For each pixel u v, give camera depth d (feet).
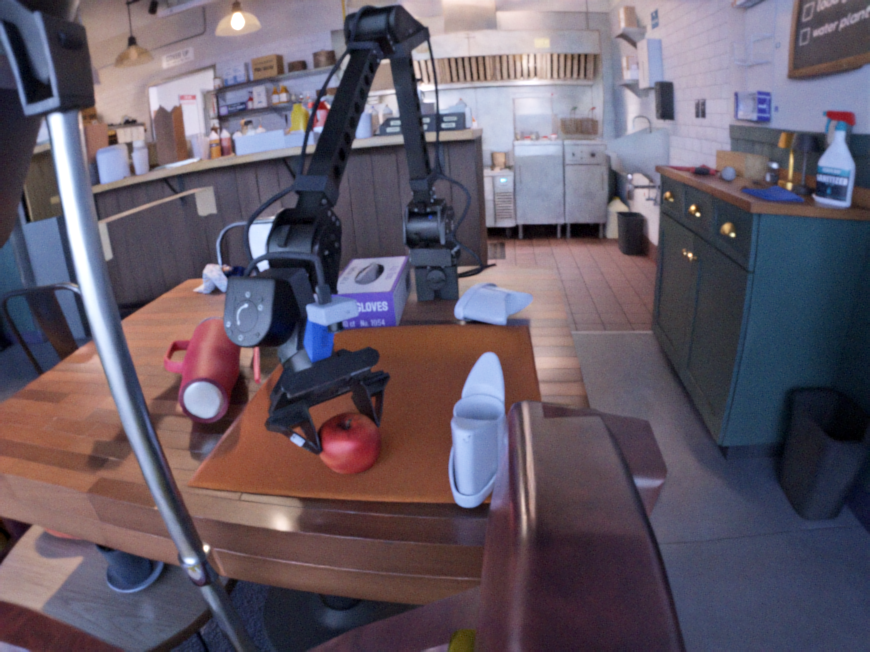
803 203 3.934
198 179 9.377
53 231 9.496
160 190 9.583
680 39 8.325
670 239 6.766
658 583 0.390
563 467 0.568
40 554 2.694
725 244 4.743
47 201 10.261
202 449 1.919
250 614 3.769
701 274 5.588
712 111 7.467
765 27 5.156
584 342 8.315
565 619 0.356
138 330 3.292
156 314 3.585
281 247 1.760
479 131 9.325
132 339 3.137
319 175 1.886
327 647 1.054
